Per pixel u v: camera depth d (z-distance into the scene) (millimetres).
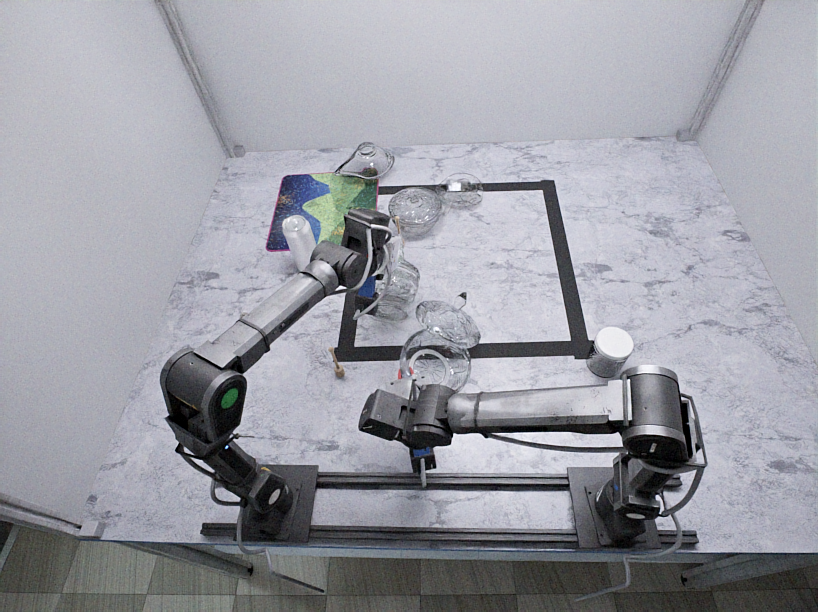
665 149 1431
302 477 894
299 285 673
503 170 1420
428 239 1272
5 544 1657
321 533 839
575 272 1174
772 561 1046
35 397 807
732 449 896
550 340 1064
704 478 869
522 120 1438
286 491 833
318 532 841
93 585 1566
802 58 1006
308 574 1548
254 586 1537
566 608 1446
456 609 1464
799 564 976
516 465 907
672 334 1053
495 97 1379
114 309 1008
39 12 821
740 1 1149
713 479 867
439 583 1510
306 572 1552
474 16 1199
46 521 788
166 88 1210
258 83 1363
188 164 1313
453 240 1264
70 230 890
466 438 944
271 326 613
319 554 1370
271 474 725
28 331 795
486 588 1493
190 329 1148
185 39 1253
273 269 1245
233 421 580
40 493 812
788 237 1063
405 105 1408
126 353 1045
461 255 1231
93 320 947
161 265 1181
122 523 889
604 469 866
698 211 1269
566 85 1342
